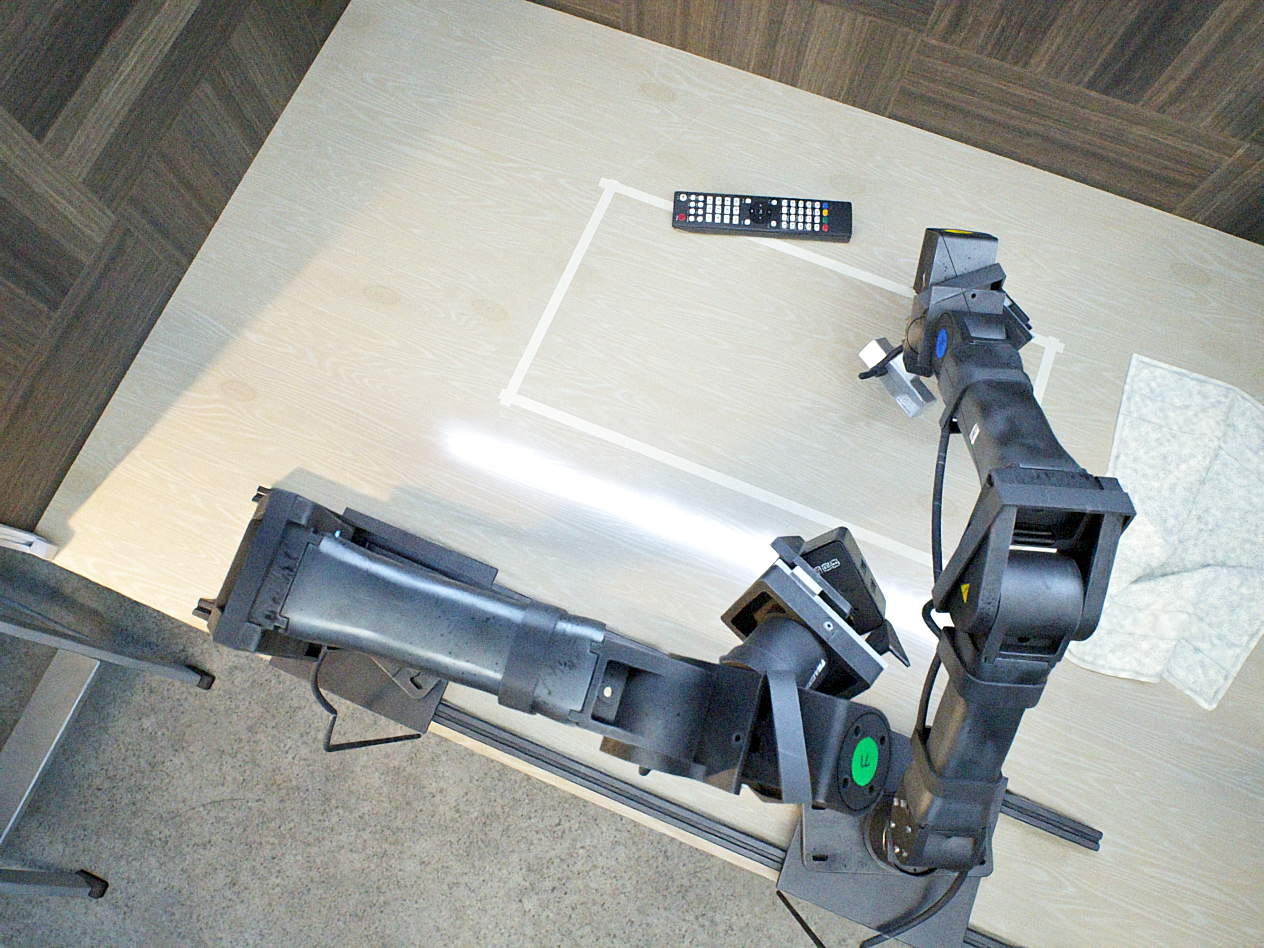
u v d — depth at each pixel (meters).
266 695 1.797
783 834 0.867
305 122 1.102
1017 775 0.879
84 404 0.965
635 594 0.934
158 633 1.834
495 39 1.133
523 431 0.986
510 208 1.064
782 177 1.071
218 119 0.999
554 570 0.942
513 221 1.059
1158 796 0.871
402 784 1.746
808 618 0.558
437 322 1.024
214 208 1.051
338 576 0.457
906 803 0.727
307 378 1.007
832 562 0.644
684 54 1.123
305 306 1.032
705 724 0.490
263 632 0.446
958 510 0.954
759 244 1.046
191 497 0.970
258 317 1.029
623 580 0.938
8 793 1.531
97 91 0.825
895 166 1.074
